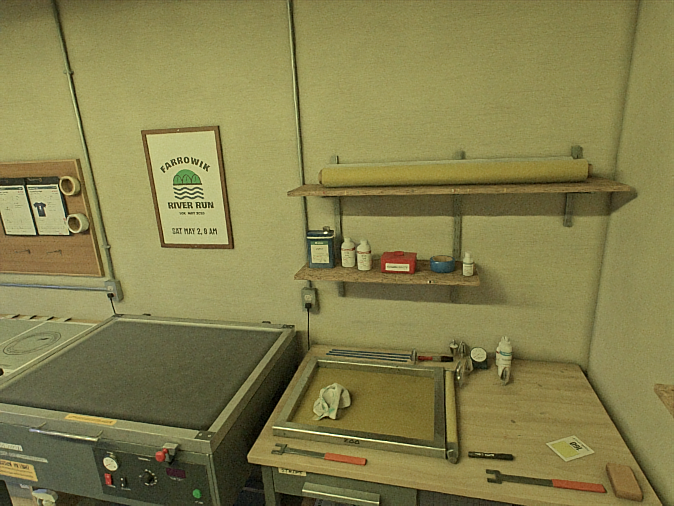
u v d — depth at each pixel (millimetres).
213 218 2078
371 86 1727
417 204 1823
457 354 1982
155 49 1905
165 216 2142
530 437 1430
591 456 1335
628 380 1457
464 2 1563
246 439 1520
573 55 1529
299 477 1411
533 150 1651
